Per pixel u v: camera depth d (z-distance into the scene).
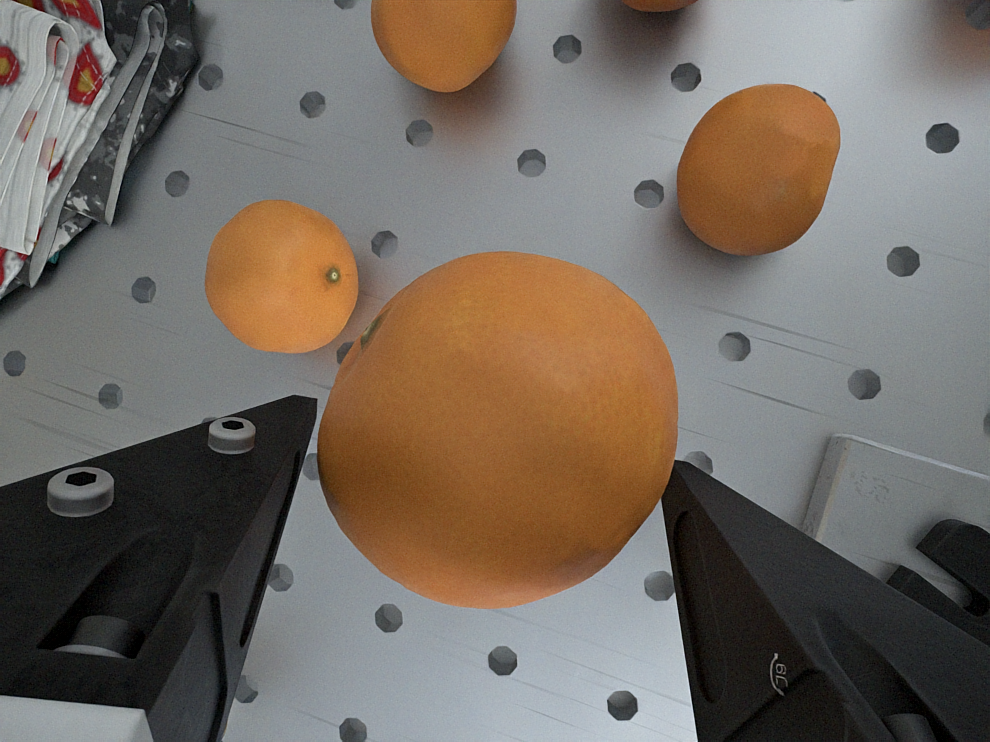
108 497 0.069
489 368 0.080
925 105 0.254
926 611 0.086
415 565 0.088
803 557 0.092
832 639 0.077
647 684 0.259
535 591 0.090
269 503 0.081
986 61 0.252
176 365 0.290
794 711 0.073
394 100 0.282
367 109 0.283
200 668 0.064
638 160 0.268
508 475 0.079
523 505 0.080
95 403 0.294
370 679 0.273
